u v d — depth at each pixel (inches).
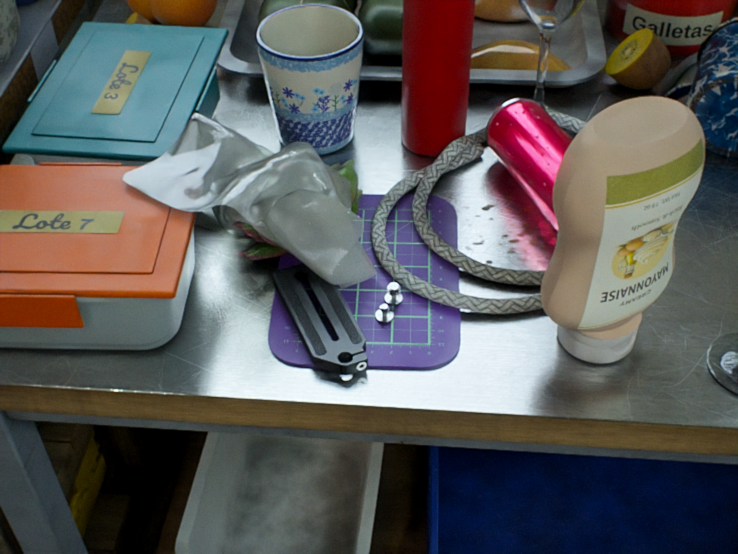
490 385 25.38
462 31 29.35
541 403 24.93
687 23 35.52
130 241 25.28
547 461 52.21
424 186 30.40
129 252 24.98
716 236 29.35
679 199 22.24
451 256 28.24
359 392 25.28
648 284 24.04
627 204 21.50
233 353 26.31
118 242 25.26
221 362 26.09
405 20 29.61
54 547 32.81
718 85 30.38
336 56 29.61
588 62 34.73
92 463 58.54
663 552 48.24
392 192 30.22
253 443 52.84
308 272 27.76
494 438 25.52
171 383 25.60
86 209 26.23
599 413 24.67
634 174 21.14
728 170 31.61
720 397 24.97
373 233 28.96
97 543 57.49
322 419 25.60
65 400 26.01
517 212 30.28
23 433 29.51
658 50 33.69
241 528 49.86
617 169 21.06
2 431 28.42
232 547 49.09
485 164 32.03
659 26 35.81
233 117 34.16
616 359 25.74
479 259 28.79
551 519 49.68
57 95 30.17
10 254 25.00
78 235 25.48
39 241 25.34
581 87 35.15
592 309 23.75
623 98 34.62
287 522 50.07
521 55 34.85
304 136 31.78
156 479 63.92
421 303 27.38
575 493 50.75
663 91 34.34
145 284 24.22
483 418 24.99
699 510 49.91
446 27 29.00
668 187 21.76
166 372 25.87
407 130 32.10
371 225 29.39
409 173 31.75
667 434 24.78
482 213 30.27
